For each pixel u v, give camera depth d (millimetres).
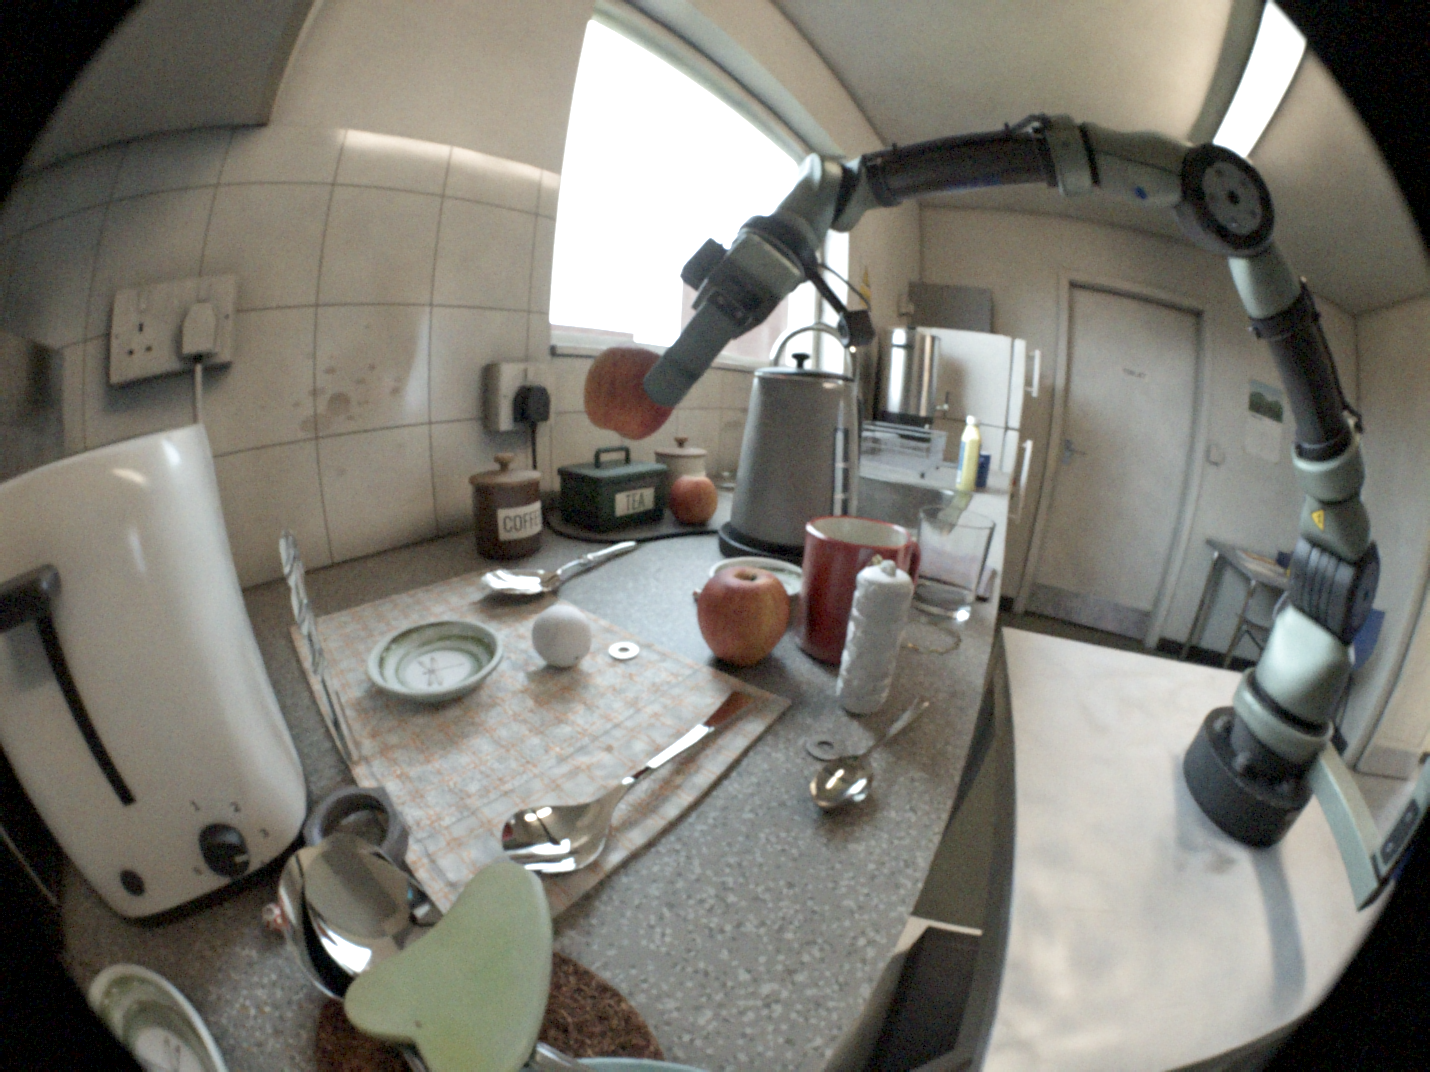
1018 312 2096
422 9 265
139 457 74
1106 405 1962
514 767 218
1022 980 131
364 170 340
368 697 248
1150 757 272
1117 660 440
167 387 238
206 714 95
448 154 415
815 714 285
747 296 300
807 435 486
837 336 926
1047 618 2379
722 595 317
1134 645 1978
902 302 2026
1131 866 176
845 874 168
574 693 288
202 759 89
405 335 464
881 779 226
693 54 770
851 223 314
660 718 271
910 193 266
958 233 2162
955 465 1528
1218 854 141
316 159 286
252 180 235
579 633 301
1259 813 129
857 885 161
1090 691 388
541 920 108
